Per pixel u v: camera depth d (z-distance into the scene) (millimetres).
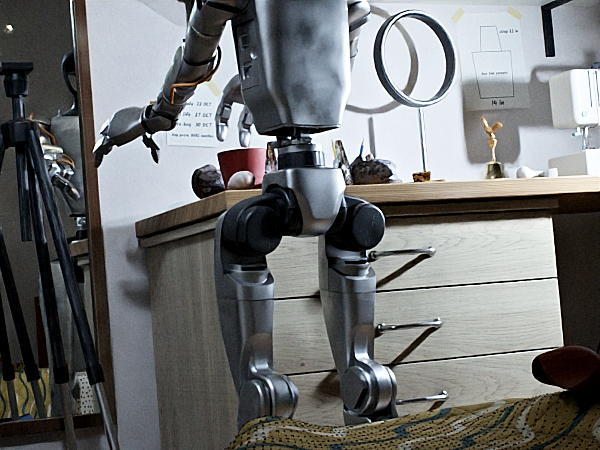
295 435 1064
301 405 2701
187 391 2983
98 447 3152
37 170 2784
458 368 2847
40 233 2897
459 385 2845
